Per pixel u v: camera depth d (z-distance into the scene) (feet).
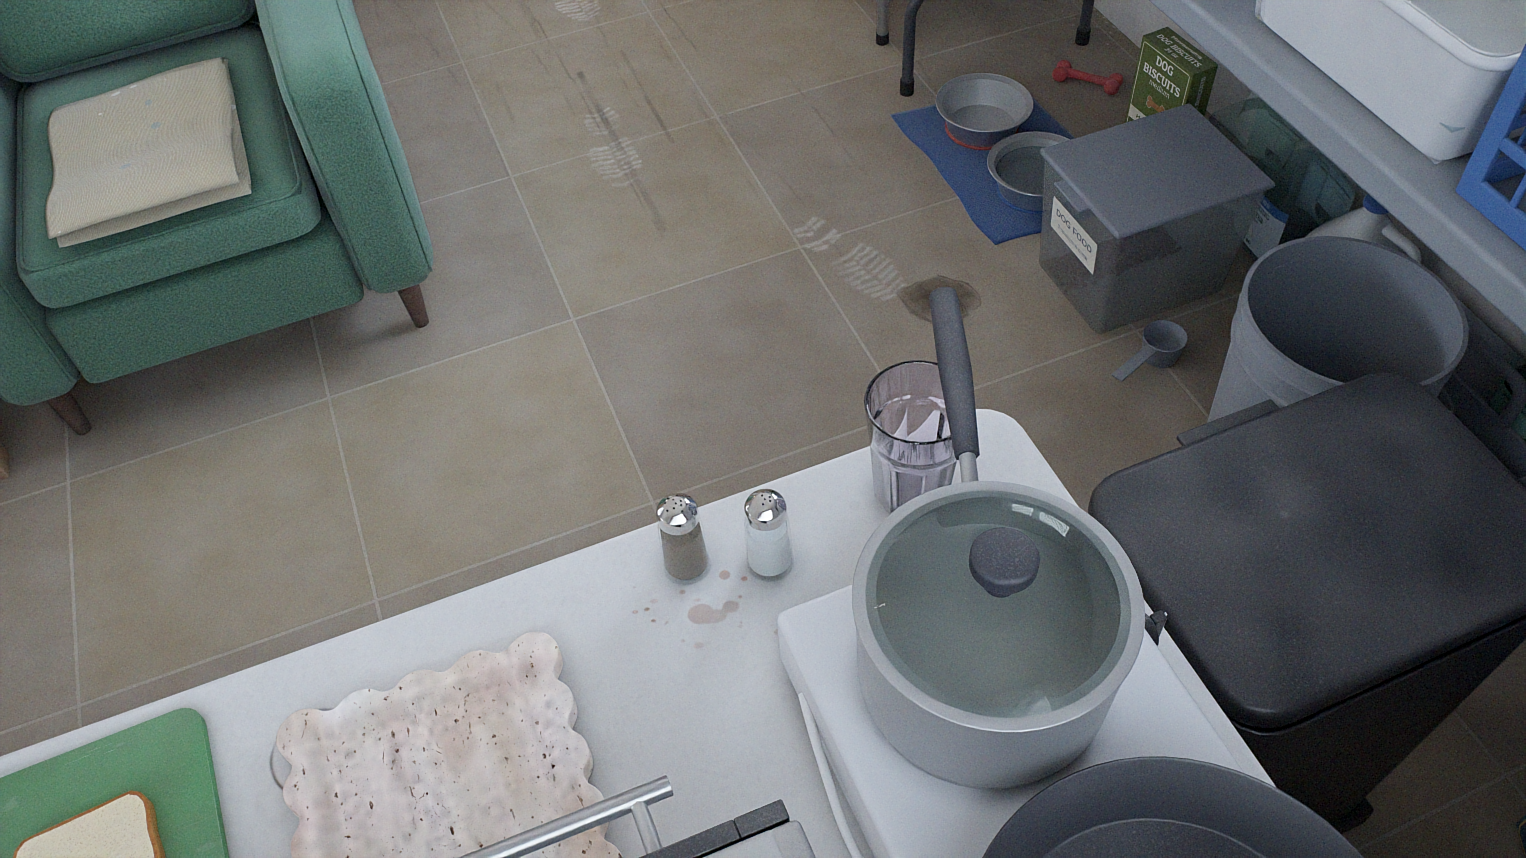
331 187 6.243
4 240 5.989
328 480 6.681
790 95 8.688
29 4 6.437
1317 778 4.190
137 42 6.805
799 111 8.562
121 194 5.881
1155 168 6.683
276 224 6.200
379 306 7.529
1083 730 2.459
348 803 2.901
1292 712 3.409
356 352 7.289
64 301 6.039
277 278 6.554
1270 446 3.983
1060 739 2.425
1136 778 2.468
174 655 6.026
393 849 2.826
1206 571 3.697
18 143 6.574
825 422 6.768
